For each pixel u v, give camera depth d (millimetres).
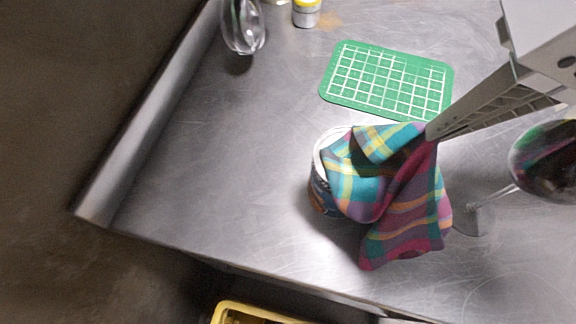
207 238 390
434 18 611
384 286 361
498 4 634
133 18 377
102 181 365
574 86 137
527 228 396
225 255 379
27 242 302
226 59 552
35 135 284
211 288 1055
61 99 303
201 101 503
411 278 366
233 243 387
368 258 337
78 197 344
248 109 495
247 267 373
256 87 518
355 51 558
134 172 425
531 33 122
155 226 397
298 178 432
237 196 419
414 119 480
